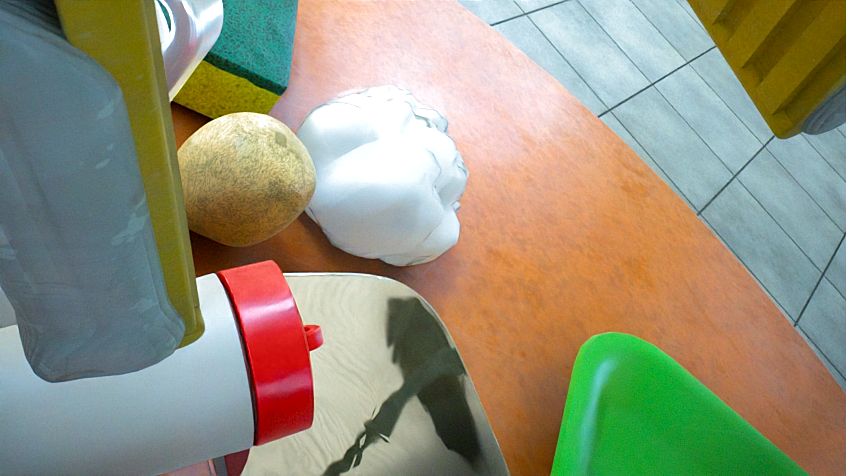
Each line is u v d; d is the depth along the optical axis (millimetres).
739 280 579
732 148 2656
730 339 531
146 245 63
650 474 413
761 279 2262
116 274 64
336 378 265
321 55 485
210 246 365
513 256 468
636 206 567
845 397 561
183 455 209
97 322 70
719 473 435
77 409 199
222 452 214
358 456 252
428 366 288
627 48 2691
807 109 97
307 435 248
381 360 279
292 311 217
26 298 66
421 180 383
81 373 77
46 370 75
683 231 579
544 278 471
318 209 386
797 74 96
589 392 397
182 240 67
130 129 52
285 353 212
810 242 2549
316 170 392
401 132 415
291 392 213
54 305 67
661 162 2359
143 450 204
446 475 265
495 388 402
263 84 394
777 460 441
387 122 417
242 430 211
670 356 488
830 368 2175
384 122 417
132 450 203
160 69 53
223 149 337
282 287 220
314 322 274
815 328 2257
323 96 464
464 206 471
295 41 480
